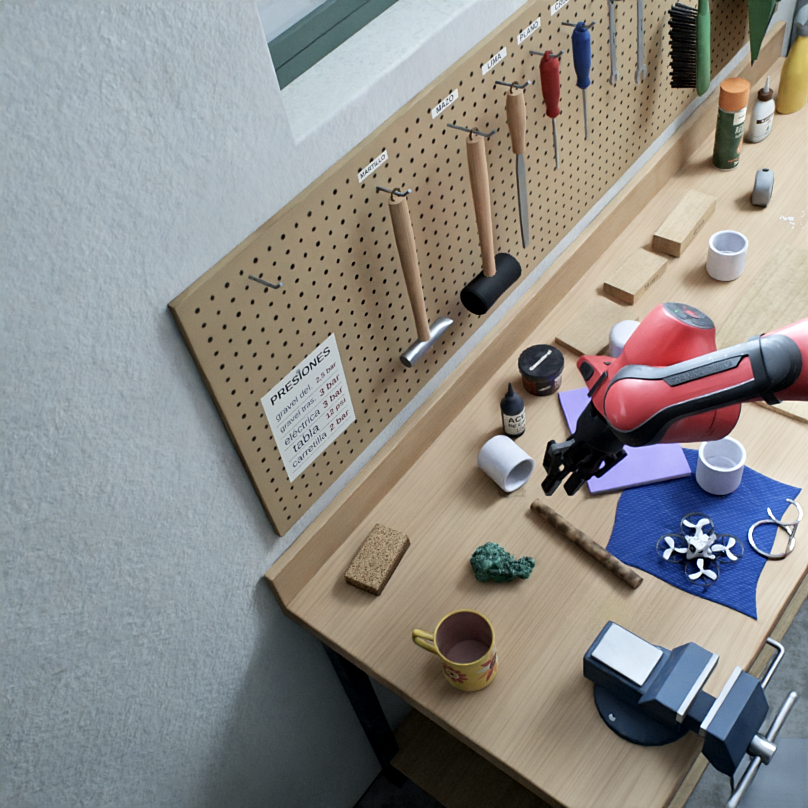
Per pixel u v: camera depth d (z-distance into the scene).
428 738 2.126
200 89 1.018
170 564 1.312
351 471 1.590
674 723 1.258
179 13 0.958
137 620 1.306
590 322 1.837
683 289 1.882
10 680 1.160
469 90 1.378
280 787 1.873
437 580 1.548
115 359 1.081
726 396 1.042
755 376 1.012
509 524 1.596
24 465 1.041
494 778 2.050
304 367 1.339
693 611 1.449
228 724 1.615
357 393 1.476
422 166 1.364
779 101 2.172
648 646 1.326
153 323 1.104
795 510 1.533
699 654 1.273
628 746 1.336
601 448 1.319
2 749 1.200
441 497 1.650
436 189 1.416
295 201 1.193
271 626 1.593
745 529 1.524
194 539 1.332
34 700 1.209
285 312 1.257
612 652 1.328
